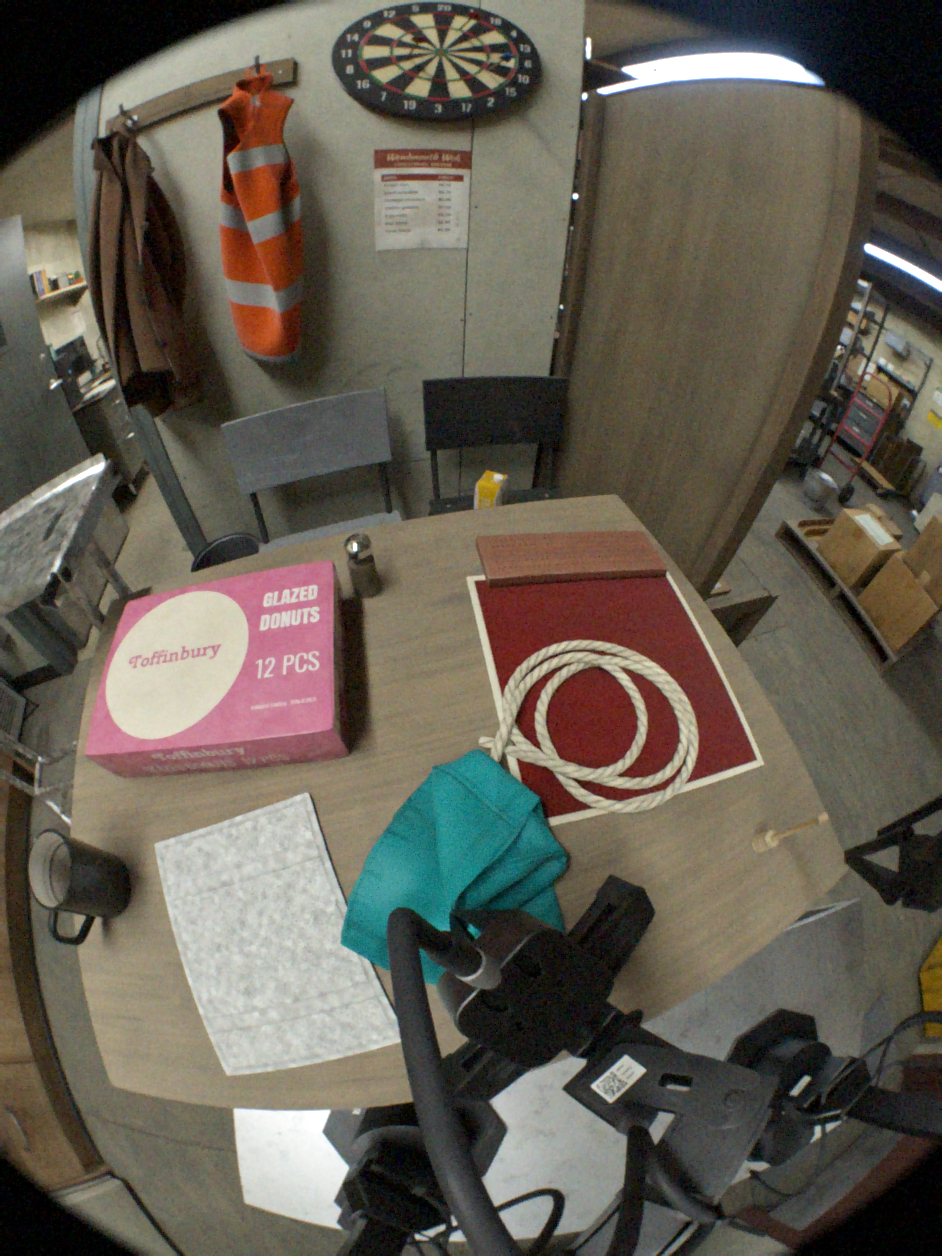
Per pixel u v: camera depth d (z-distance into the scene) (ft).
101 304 1.239
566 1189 0.640
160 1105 1.501
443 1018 0.877
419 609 1.685
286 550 1.879
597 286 2.371
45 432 3.172
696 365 1.915
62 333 4.468
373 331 2.593
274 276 1.621
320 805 1.226
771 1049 0.879
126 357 1.588
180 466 2.914
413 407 3.287
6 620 3.020
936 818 3.141
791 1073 0.690
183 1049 0.691
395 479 3.878
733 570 5.622
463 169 1.531
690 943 0.982
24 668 3.678
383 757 1.330
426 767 1.317
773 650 4.762
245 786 1.240
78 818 1.076
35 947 2.093
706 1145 0.184
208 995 0.820
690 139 0.749
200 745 1.078
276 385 2.704
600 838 1.194
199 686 1.188
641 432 2.677
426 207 1.783
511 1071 0.472
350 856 1.142
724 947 0.959
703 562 2.366
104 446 5.303
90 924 0.804
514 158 1.472
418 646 1.582
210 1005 0.802
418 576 1.790
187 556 5.421
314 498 3.752
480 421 3.223
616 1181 0.636
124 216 0.802
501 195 1.771
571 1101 0.946
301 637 1.309
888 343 6.972
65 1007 1.813
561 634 1.625
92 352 6.032
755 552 5.957
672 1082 0.365
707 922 1.015
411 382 3.077
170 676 1.203
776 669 4.584
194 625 1.327
